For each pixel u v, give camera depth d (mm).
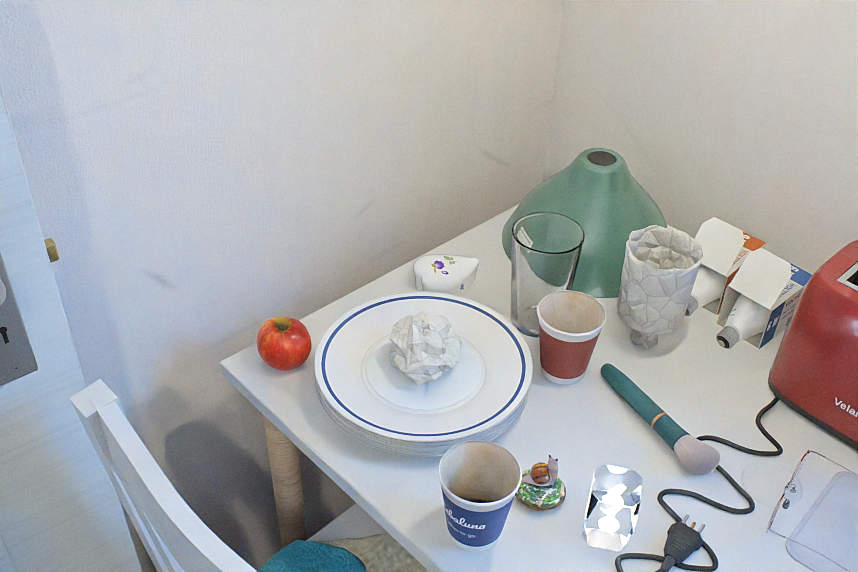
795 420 1101
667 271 1080
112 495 1044
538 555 941
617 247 1264
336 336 1134
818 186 1227
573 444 1062
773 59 1198
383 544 1239
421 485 1009
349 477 1015
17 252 811
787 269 1155
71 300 1049
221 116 1073
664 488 1014
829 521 979
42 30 872
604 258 1263
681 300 1118
